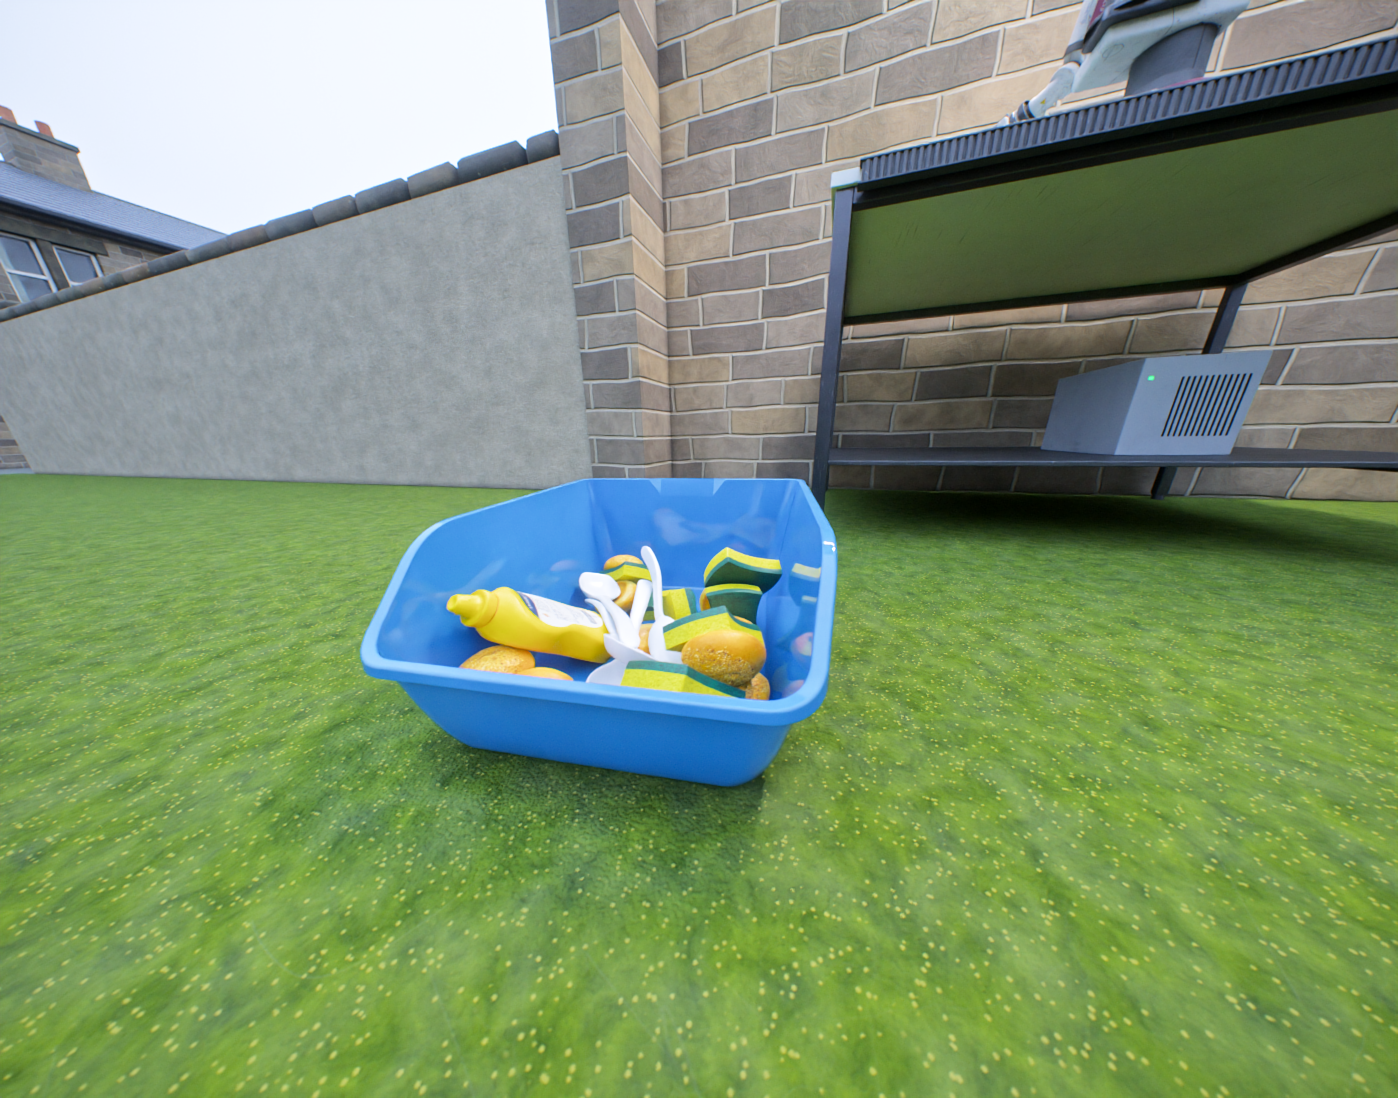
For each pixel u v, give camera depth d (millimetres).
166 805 311
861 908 235
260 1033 190
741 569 501
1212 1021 188
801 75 1558
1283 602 627
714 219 1809
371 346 2279
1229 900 235
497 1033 188
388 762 349
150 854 274
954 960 211
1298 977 202
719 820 290
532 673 339
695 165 1768
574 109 1553
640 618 483
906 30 1428
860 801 303
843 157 1594
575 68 1508
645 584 547
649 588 539
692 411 2122
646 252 1756
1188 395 916
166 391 3108
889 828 282
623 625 444
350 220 2059
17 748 373
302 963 215
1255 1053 178
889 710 401
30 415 4054
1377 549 880
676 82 1696
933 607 634
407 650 344
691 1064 178
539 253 1786
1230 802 296
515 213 1765
